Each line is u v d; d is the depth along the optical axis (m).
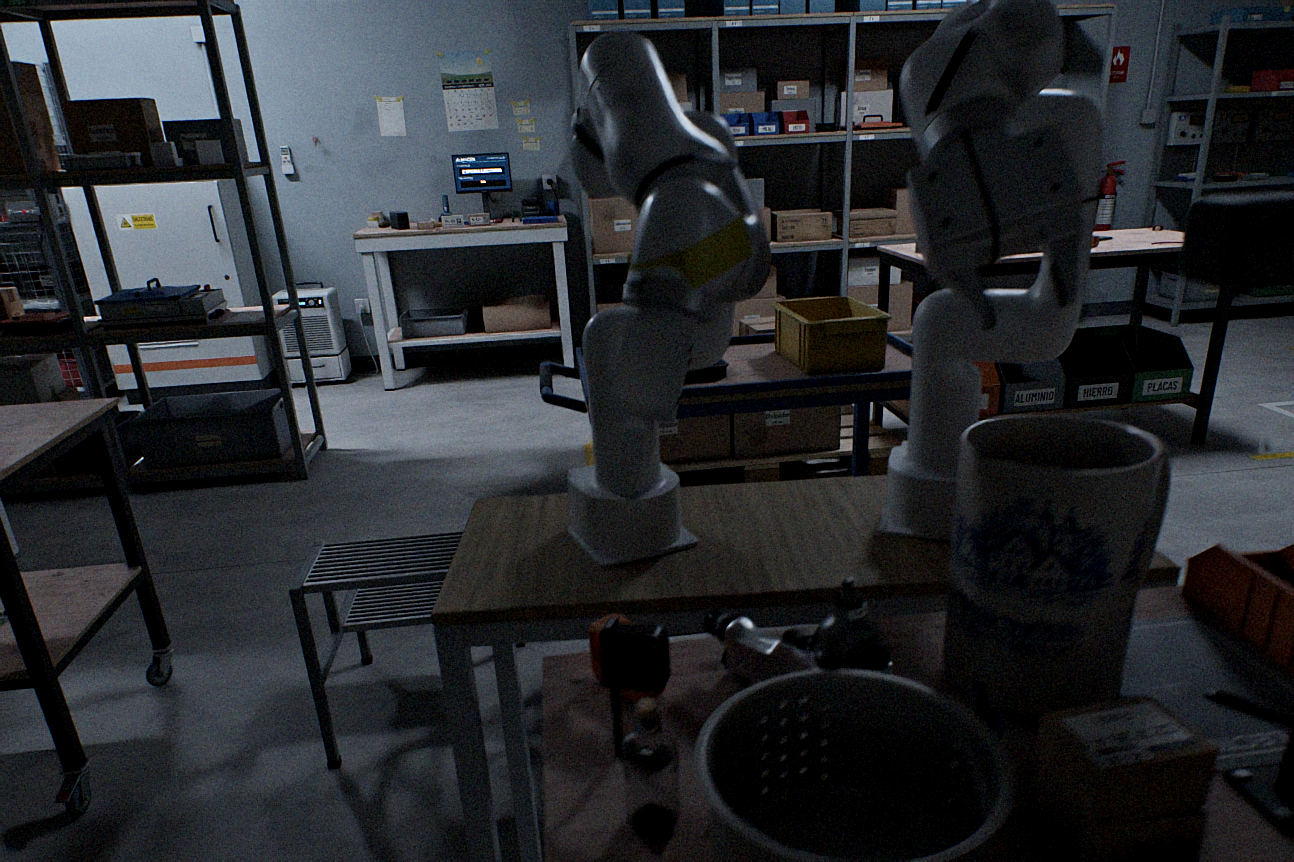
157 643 2.530
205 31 3.397
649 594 0.999
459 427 4.735
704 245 0.726
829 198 5.998
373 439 4.605
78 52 5.118
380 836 1.968
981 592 0.746
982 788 0.594
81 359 5.220
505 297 5.776
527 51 5.429
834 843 0.643
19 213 4.890
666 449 3.617
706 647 0.894
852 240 5.621
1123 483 0.675
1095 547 0.692
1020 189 0.685
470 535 1.169
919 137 0.742
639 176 0.772
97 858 1.945
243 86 5.293
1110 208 6.163
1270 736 0.730
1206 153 5.742
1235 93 5.627
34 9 3.584
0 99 3.445
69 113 3.681
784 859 0.513
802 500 1.230
